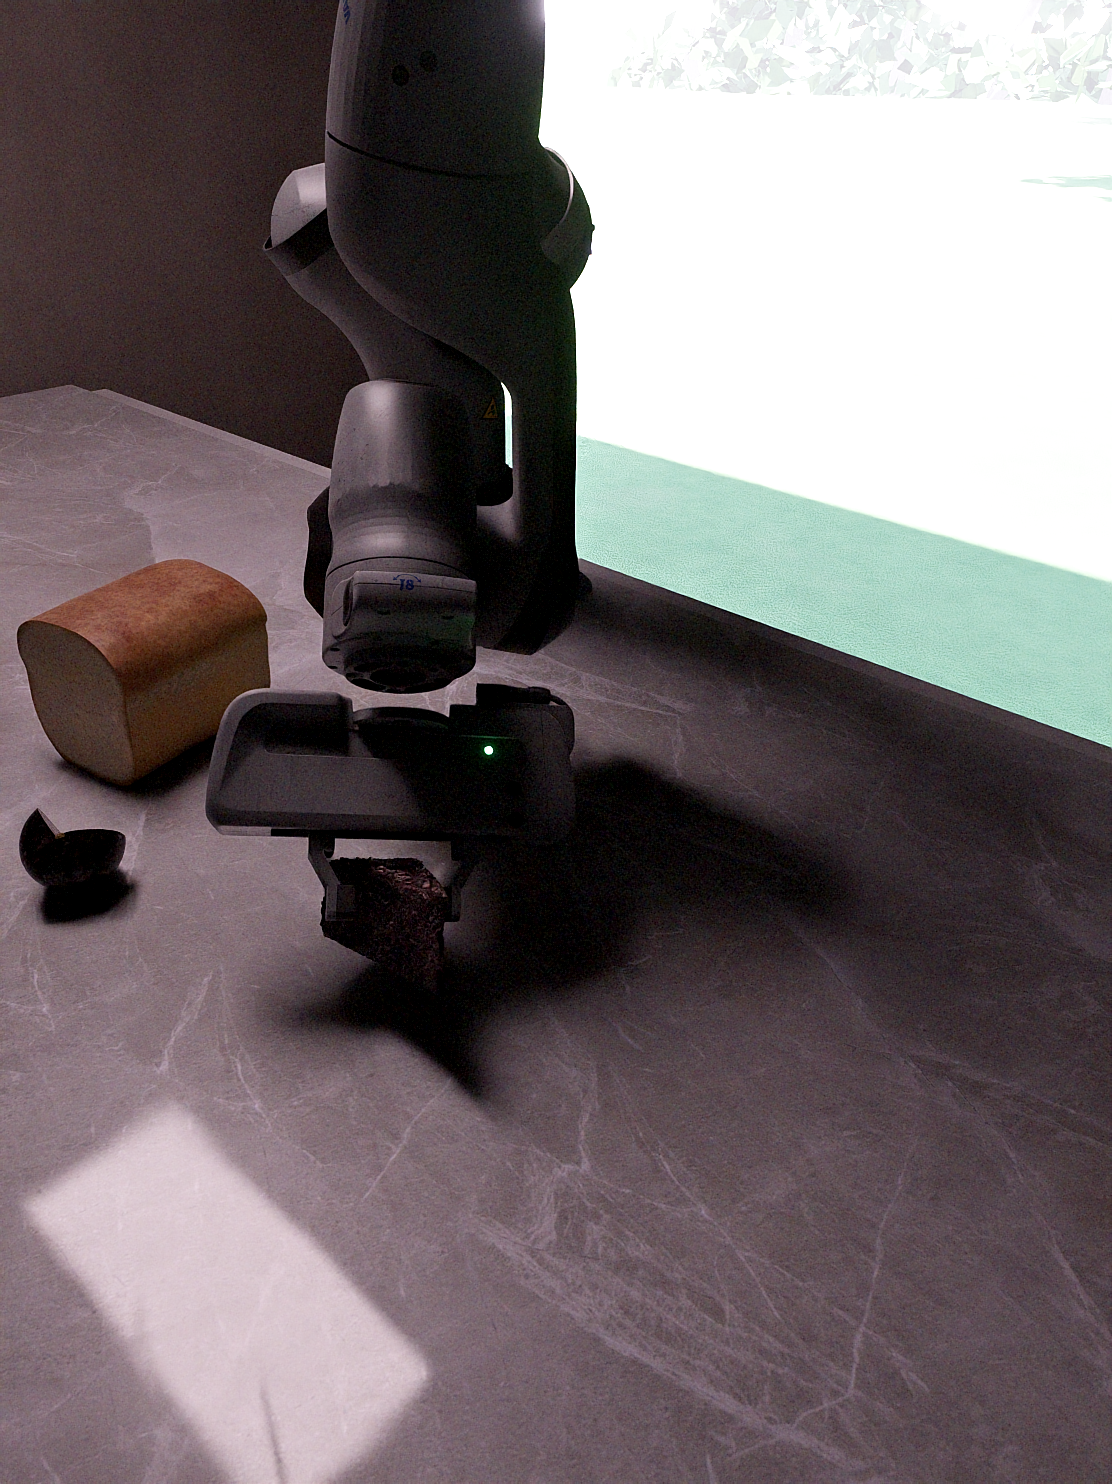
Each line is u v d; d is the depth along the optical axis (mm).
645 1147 540
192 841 742
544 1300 472
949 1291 479
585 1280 481
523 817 605
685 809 784
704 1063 586
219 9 1844
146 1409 432
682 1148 540
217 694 814
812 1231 503
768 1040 600
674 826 767
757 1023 611
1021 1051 597
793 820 775
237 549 1178
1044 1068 587
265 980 632
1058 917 692
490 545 707
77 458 1429
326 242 813
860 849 748
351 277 831
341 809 582
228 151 1945
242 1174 523
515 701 639
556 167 844
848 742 866
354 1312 466
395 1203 511
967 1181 527
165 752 791
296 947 656
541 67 541
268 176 2019
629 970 645
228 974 636
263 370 2160
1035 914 694
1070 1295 479
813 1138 546
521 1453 421
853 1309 472
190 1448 420
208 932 666
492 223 560
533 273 595
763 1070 583
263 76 1943
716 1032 605
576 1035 601
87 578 1106
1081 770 838
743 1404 437
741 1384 444
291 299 2149
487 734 613
